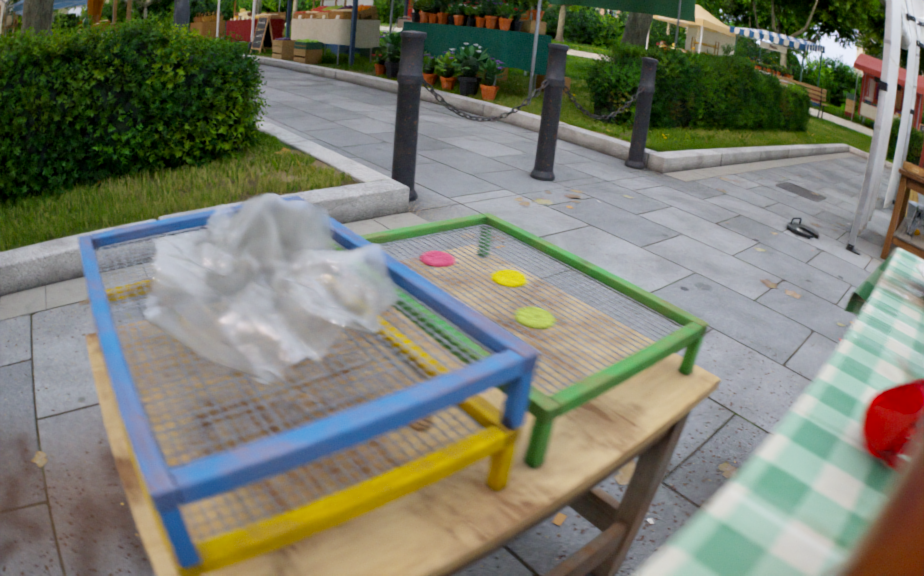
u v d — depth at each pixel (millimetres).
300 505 482
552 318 703
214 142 2688
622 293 799
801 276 2363
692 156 4144
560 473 552
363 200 2449
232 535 349
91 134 2262
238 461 317
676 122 5412
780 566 152
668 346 645
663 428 639
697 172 4136
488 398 664
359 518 477
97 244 599
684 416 742
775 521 173
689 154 4165
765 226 3042
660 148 4191
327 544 444
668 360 765
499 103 5467
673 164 3986
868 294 583
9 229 1738
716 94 5543
